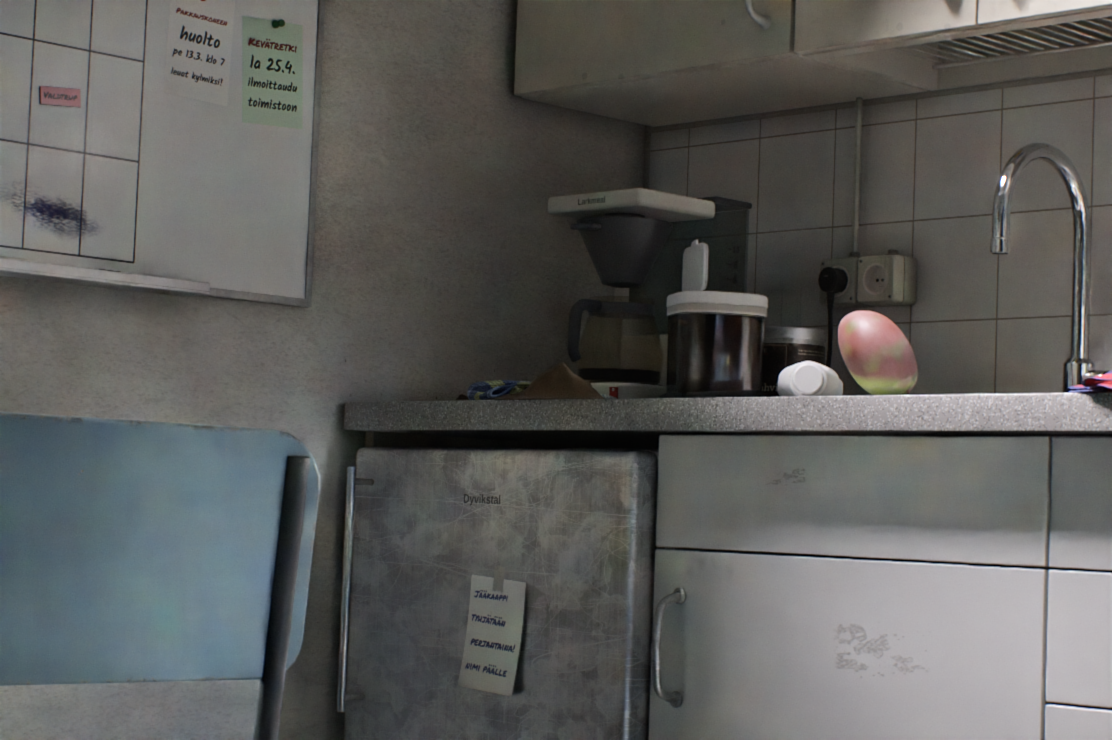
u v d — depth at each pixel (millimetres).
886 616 2546
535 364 3493
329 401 3202
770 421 2636
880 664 2547
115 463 1586
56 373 2885
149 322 2987
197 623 1643
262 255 3106
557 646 2861
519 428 2940
